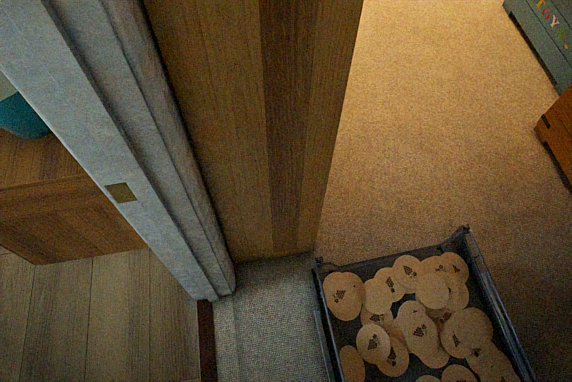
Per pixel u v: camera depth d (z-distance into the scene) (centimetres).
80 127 58.2
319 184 111.2
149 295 152.9
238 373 139.5
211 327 146.6
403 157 180.0
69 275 157.3
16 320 149.5
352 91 198.9
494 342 141.6
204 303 150.8
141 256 160.4
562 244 159.3
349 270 155.0
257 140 87.9
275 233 136.9
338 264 157.2
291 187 109.8
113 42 46.7
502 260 156.7
